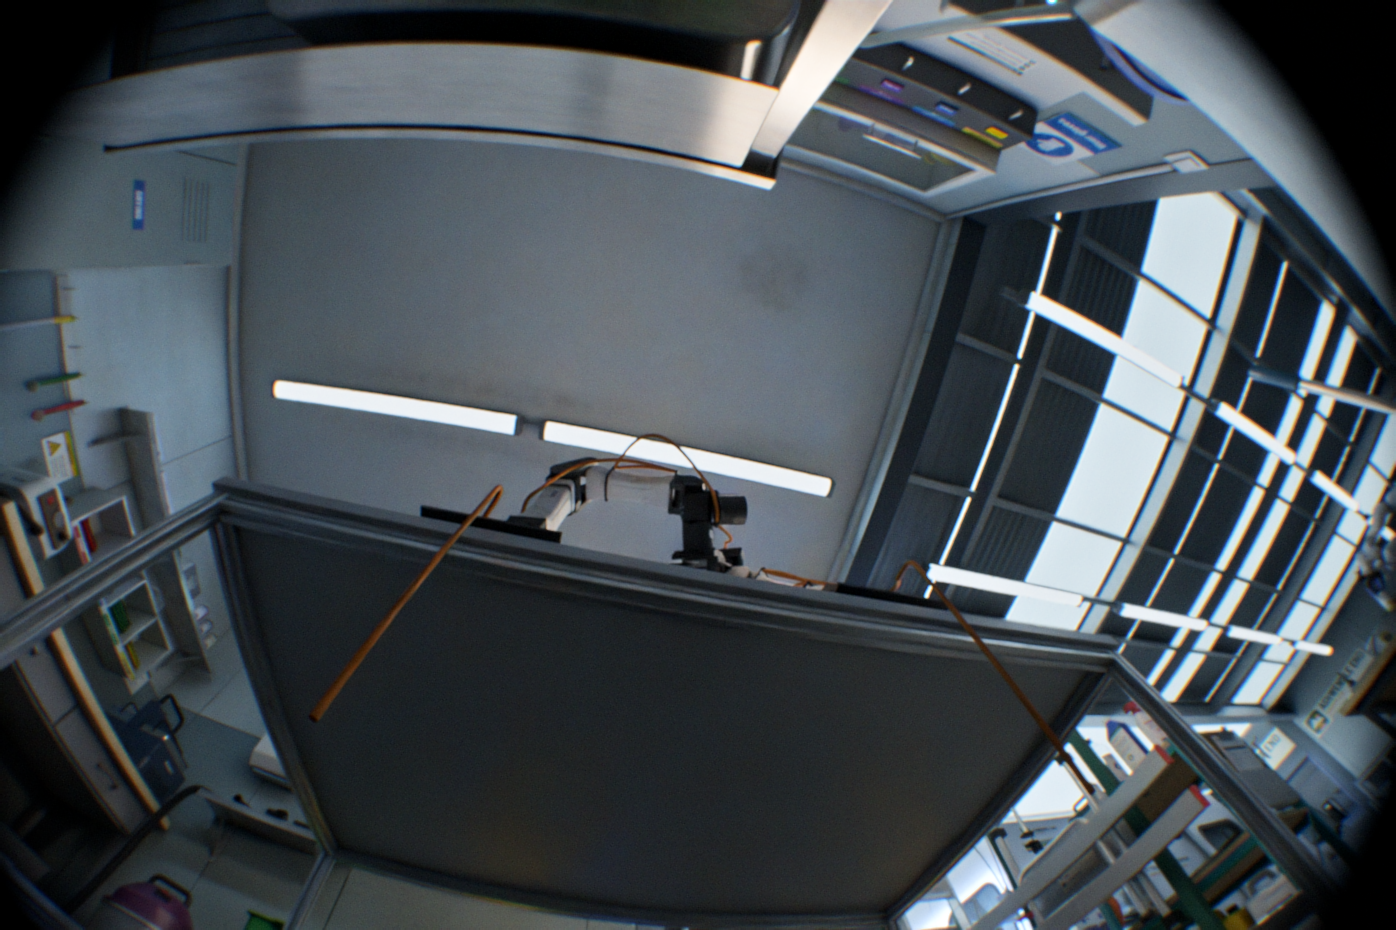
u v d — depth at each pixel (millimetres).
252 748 1868
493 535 602
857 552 2527
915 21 701
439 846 892
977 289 2491
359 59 304
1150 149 766
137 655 1644
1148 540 2950
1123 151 835
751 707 706
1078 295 2468
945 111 904
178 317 1677
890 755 768
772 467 2491
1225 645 3823
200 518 496
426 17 294
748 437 2477
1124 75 512
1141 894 1032
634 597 588
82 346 1210
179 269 1590
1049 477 2989
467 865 923
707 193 1981
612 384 2357
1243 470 2948
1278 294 2305
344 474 2512
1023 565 3285
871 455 2519
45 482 943
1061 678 714
